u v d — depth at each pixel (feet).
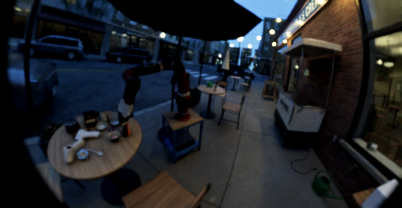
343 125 2.113
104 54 23.490
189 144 3.386
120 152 0.947
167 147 3.041
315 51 5.401
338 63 3.332
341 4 2.809
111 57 17.867
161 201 0.686
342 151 1.550
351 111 1.962
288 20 12.670
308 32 6.906
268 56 66.310
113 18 24.393
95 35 23.121
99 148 0.731
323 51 4.628
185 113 3.410
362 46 1.872
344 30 2.878
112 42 31.276
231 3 2.502
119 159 0.807
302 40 3.876
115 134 1.222
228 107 6.382
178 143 3.127
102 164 0.522
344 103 2.472
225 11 3.888
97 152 0.630
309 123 3.563
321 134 3.233
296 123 3.822
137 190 0.693
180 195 0.945
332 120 2.876
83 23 14.203
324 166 1.942
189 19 5.803
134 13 3.556
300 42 4.085
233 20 4.178
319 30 5.223
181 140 3.345
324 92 4.132
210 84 7.666
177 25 6.034
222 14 4.193
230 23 4.520
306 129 3.570
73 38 8.357
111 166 0.600
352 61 2.396
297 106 3.955
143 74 2.061
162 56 59.047
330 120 3.007
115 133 1.229
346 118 2.097
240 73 34.672
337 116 2.645
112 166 0.611
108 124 1.389
